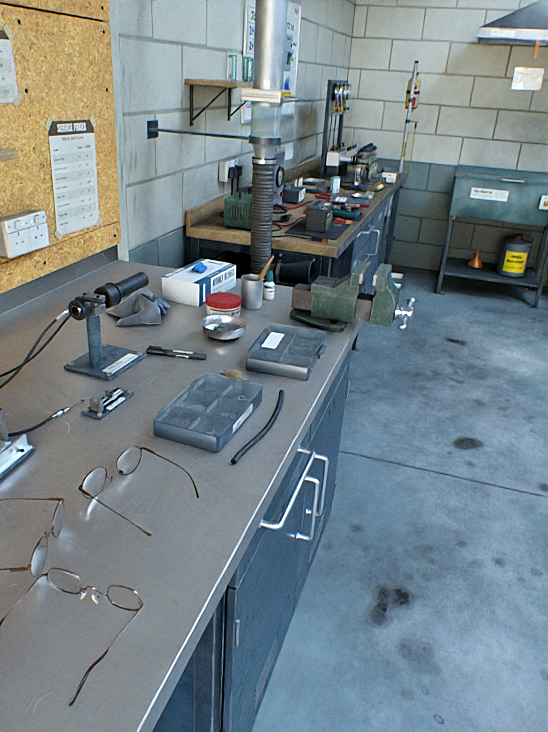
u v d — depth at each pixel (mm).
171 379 1276
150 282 1841
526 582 2035
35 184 1552
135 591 711
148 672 656
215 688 1099
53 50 1524
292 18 3325
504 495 2465
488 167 4774
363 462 2619
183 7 2184
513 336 4061
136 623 712
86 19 1625
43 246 1627
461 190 4427
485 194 4387
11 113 1427
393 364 3546
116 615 721
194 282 1652
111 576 776
